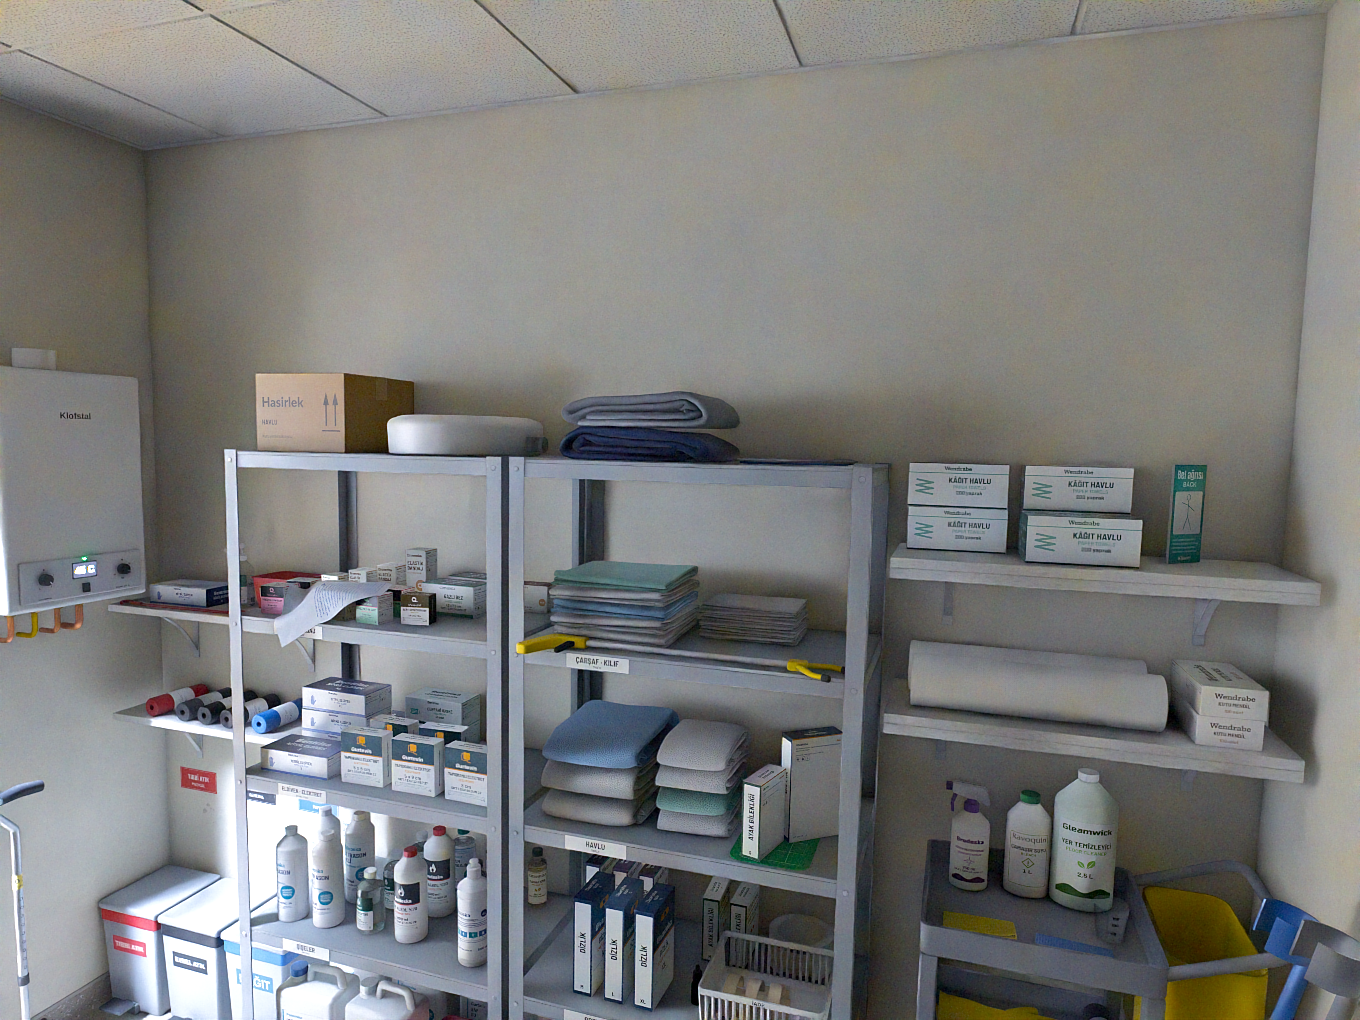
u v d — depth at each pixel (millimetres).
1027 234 1940
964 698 1813
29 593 2192
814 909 2230
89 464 2337
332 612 2115
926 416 2041
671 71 2087
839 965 1750
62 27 1912
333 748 2249
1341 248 1614
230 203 2641
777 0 1752
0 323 2350
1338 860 1502
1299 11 1728
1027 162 1927
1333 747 1545
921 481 1929
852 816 1716
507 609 1962
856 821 1714
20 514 2170
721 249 2165
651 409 1885
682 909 2350
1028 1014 1970
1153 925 1747
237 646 2188
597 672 2367
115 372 2678
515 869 1978
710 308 2187
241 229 2636
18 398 2151
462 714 2381
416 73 2125
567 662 1893
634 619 1934
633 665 1844
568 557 2372
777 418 2155
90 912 2681
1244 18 1762
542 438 2102
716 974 2014
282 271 2600
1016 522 1997
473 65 2074
